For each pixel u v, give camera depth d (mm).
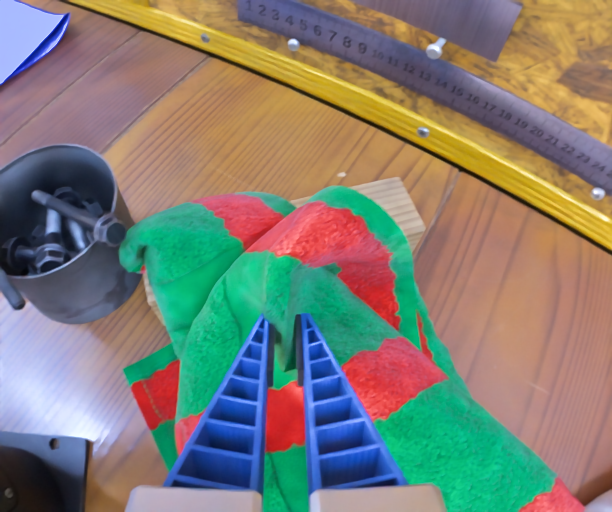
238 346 166
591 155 215
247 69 339
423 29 211
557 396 211
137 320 215
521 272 244
